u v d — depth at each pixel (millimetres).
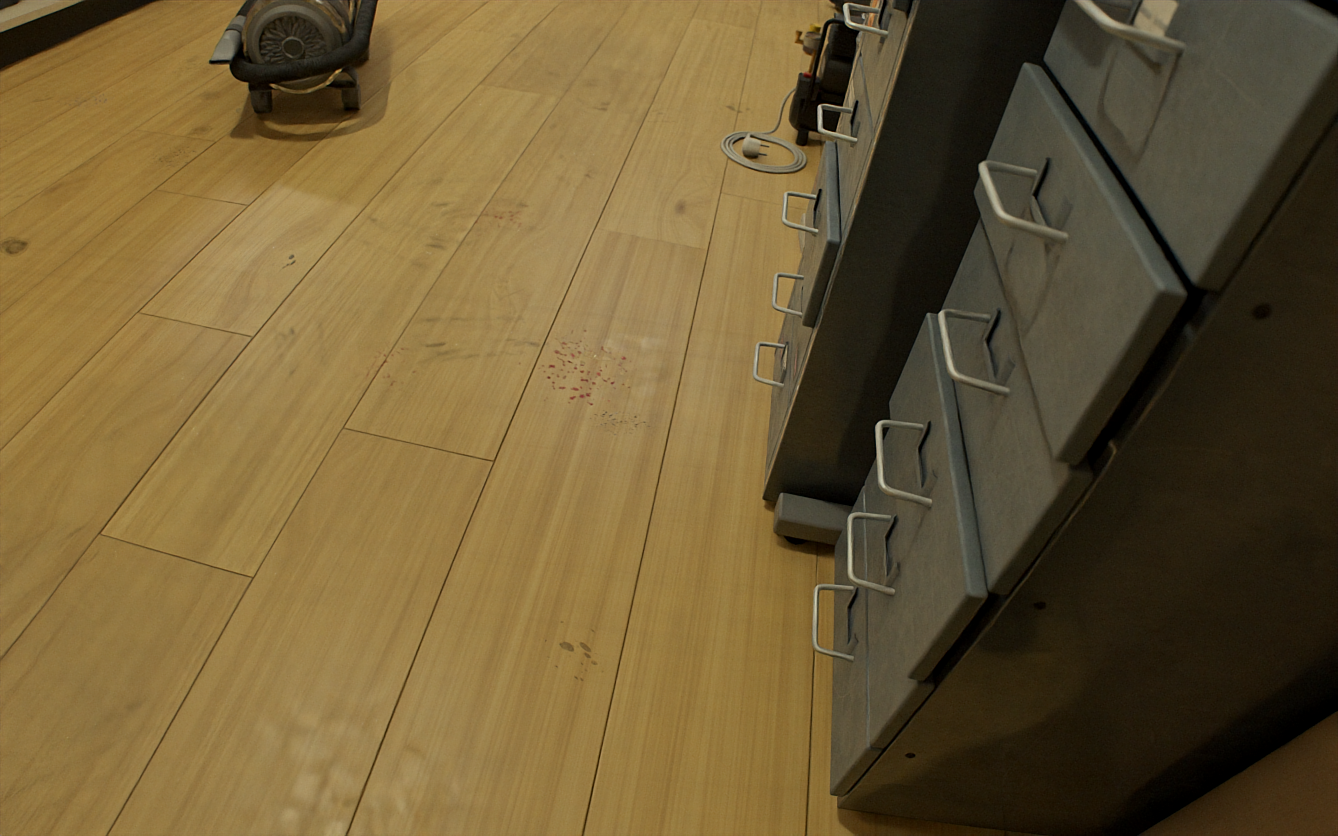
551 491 909
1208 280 291
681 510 916
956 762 583
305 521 826
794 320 960
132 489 817
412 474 897
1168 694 487
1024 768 579
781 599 845
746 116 1768
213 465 861
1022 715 524
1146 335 312
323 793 627
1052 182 424
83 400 896
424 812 631
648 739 711
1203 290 500
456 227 1278
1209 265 287
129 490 814
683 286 1240
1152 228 514
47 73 1543
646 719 725
